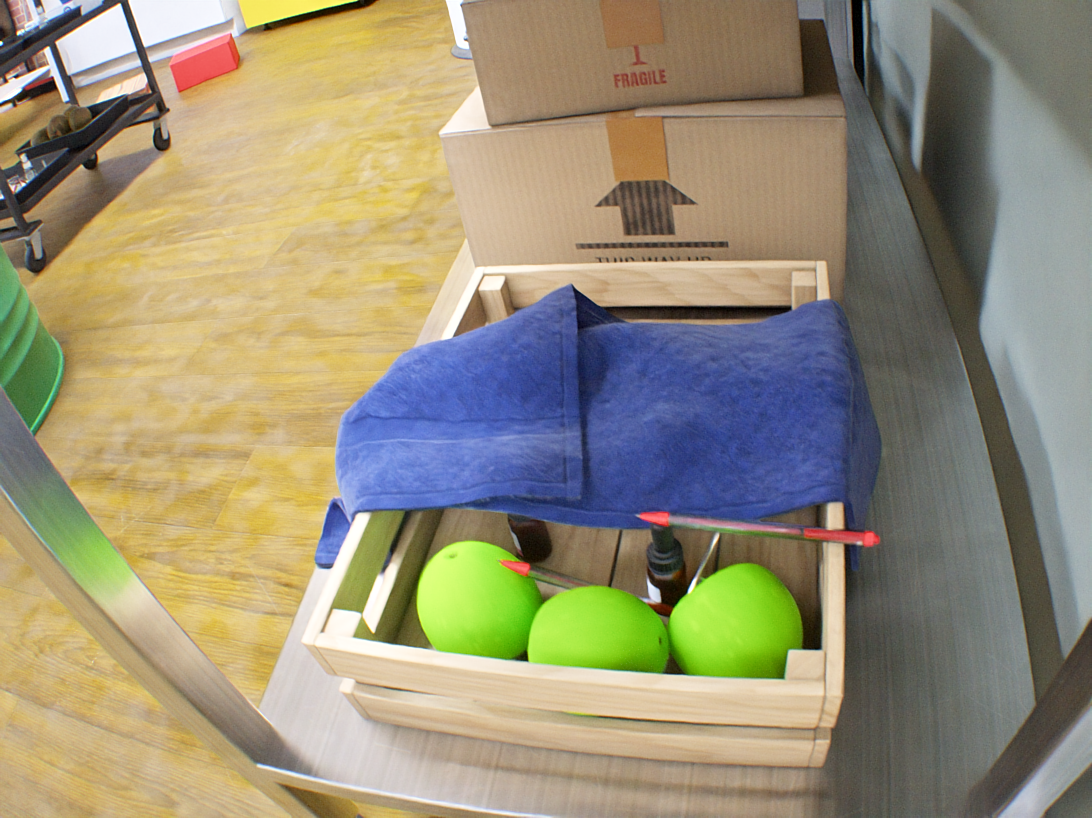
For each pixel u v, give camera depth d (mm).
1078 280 465
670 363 562
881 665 467
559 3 617
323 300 1307
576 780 450
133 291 1498
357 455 545
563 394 568
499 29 637
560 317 597
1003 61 569
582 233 752
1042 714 322
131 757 704
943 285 890
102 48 3378
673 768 445
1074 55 416
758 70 639
